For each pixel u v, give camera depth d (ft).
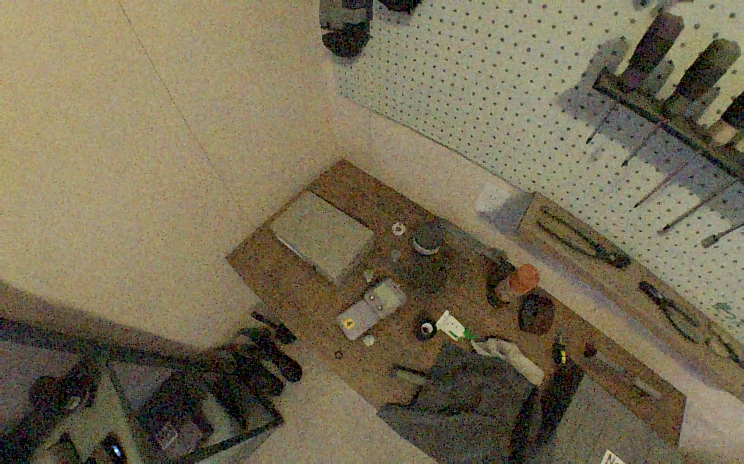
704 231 0.938
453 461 1.644
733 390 0.858
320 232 2.484
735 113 0.506
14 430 1.202
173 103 1.469
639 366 1.886
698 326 1.074
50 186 1.039
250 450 3.480
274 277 2.540
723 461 1.636
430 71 1.639
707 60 0.491
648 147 0.974
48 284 1.232
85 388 1.417
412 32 1.492
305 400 4.200
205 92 1.615
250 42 1.635
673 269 1.199
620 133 1.049
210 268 2.688
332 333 2.256
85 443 1.272
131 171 1.469
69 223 1.231
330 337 2.237
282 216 2.588
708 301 1.085
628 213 1.271
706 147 0.631
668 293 1.246
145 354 2.306
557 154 1.419
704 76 0.519
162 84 1.331
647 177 1.062
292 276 2.546
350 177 3.219
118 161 1.354
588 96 1.060
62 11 0.691
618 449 1.281
